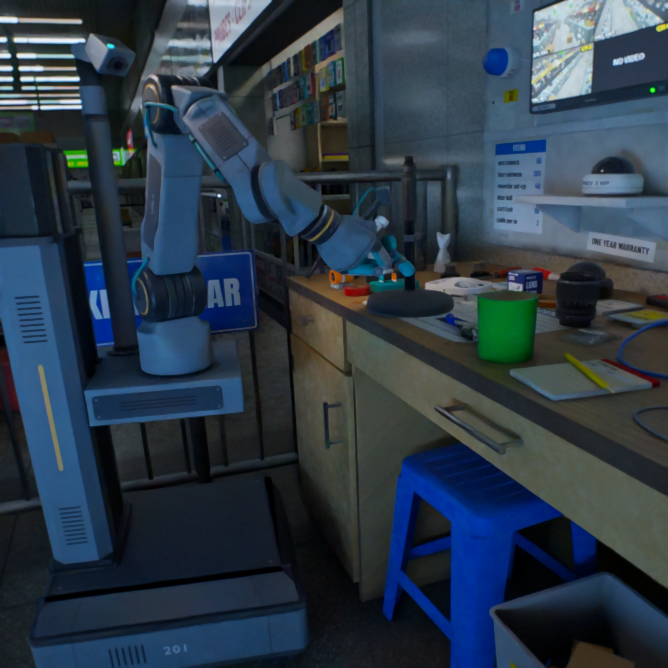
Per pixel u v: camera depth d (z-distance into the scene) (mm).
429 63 1918
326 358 1396
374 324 1073
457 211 1896
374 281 1358
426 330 1000
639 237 1226
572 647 1032
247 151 821
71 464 1138
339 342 1277
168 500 1468
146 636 1144
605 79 1156
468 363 820
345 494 1379
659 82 1045
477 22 1651
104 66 1145
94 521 1186
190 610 1156
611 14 1117
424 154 2035
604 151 1278
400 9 2038
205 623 1159
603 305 1101
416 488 1211
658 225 1124
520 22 1461
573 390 685
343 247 842
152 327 1182
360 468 1331
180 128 931
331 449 1431
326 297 1299
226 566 1206
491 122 1634
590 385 699
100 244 1288
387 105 2236
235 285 1680
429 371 913
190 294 1167
